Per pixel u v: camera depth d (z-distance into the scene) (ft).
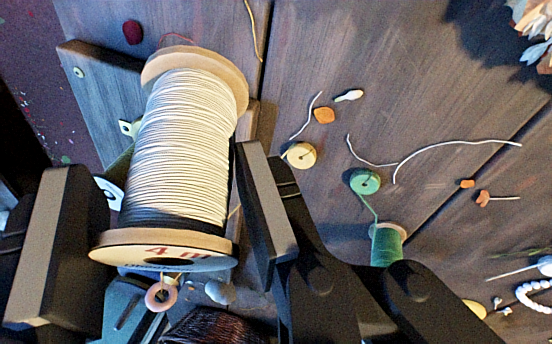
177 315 2.271
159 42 0.629
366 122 0.637
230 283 1.403
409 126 0.616
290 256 0.196
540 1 0.359
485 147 0.602
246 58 0.607
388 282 0.182
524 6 0.389
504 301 0.964
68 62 0.668
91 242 0.201
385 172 0.720
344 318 0.165
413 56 0.519
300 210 0.229
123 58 0.667
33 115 4.873
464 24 0.465
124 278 0.919
